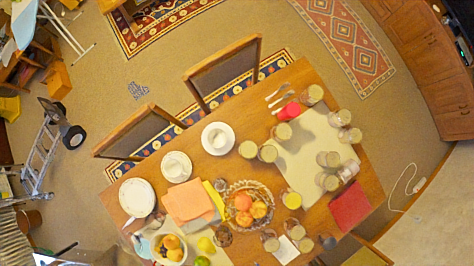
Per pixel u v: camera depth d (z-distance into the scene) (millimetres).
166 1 1709
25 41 796
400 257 1177
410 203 1596
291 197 780
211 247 835
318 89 796
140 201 853
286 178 888
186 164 877
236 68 863
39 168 1655
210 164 892
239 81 1674
